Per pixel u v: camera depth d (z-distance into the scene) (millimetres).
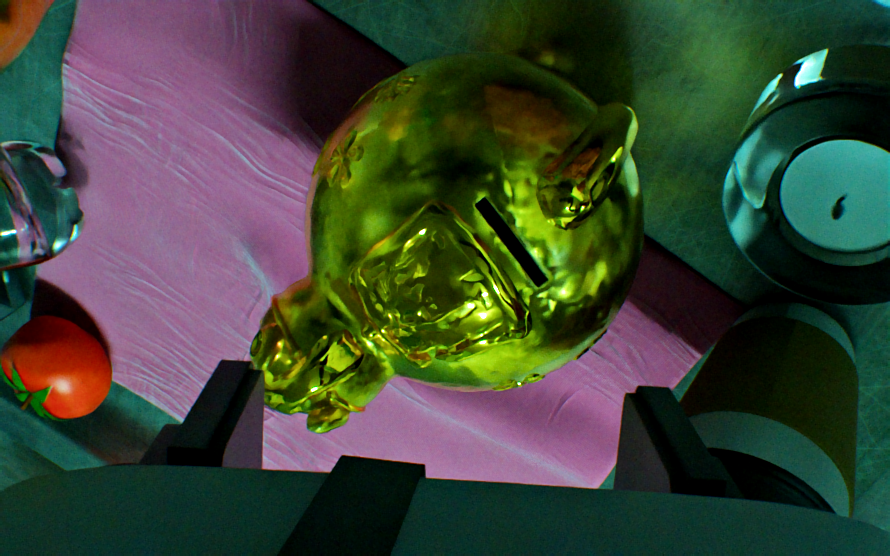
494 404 446
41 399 535
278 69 412
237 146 444
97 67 449
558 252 289
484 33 364
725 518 105
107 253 524
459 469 498
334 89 405
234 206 465
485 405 447
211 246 486
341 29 387
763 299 375
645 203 374
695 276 380
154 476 105
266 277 469
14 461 1090
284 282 464
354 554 87
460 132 289
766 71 329
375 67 390
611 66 350
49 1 397
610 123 304
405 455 509
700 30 330
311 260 324
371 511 96
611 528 100
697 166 357
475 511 102
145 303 534
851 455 319
